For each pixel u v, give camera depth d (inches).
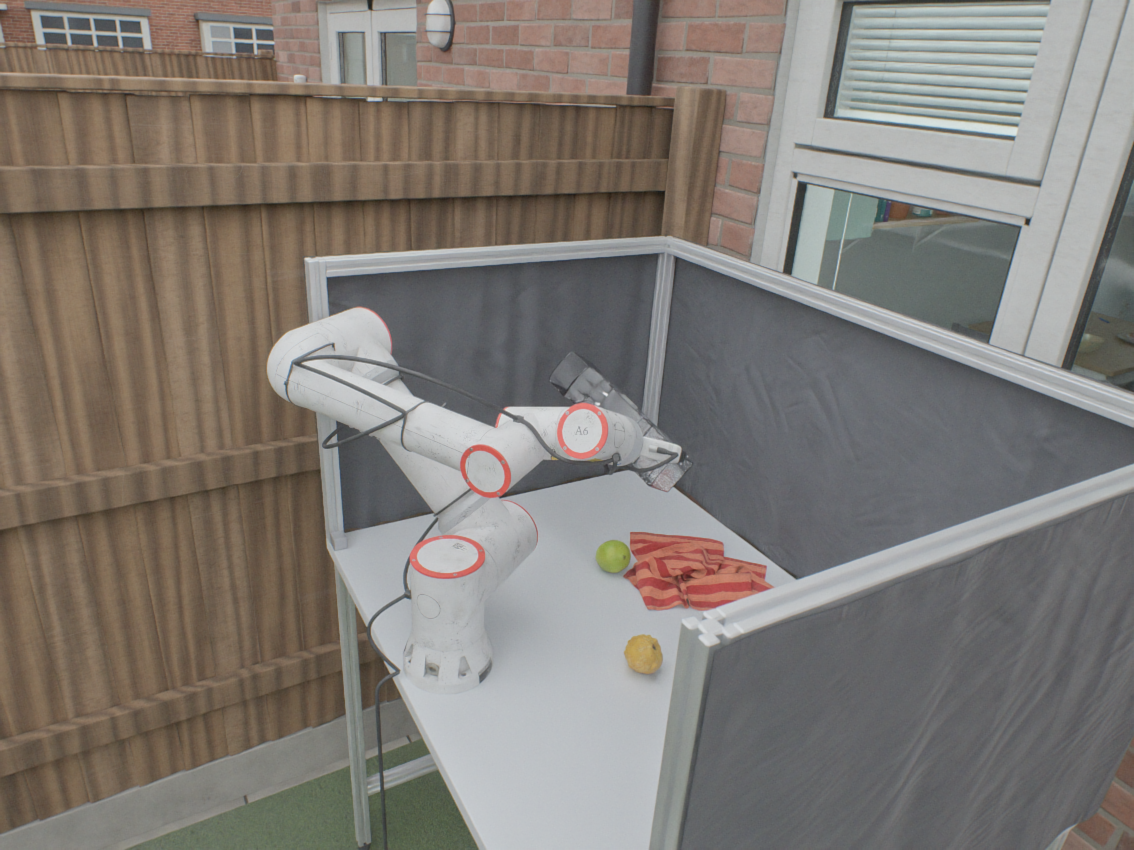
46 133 54.16
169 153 58.30
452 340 64.18
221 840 79.11
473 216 72.48
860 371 54.72
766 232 76.37
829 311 54.55
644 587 59.75
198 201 59.12
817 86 67.84
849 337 55.26
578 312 69.12
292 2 198.19
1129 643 35.59
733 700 21.78
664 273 70.28
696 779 22.30
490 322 65.33
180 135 58.30
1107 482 30.68
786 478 62.62
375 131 65.18
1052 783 37.79
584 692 50.63
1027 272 55.69
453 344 64.34
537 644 54.55
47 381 59.68
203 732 78.50
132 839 78.50
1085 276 52.30
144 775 76.76
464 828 82.03
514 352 67.71
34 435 60.81
